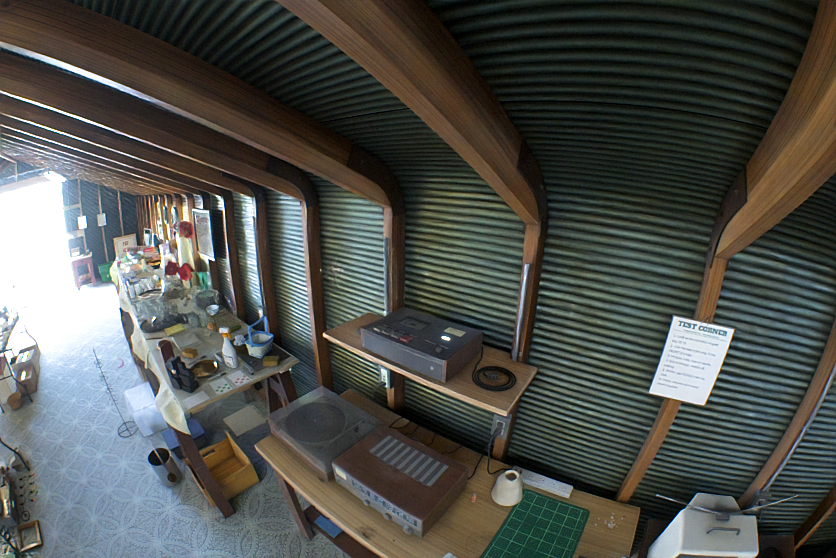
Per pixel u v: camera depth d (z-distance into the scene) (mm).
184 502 1524
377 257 1599
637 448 1031
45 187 4720
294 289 2120
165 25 457
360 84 703
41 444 1276
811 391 532
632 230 928
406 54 398
